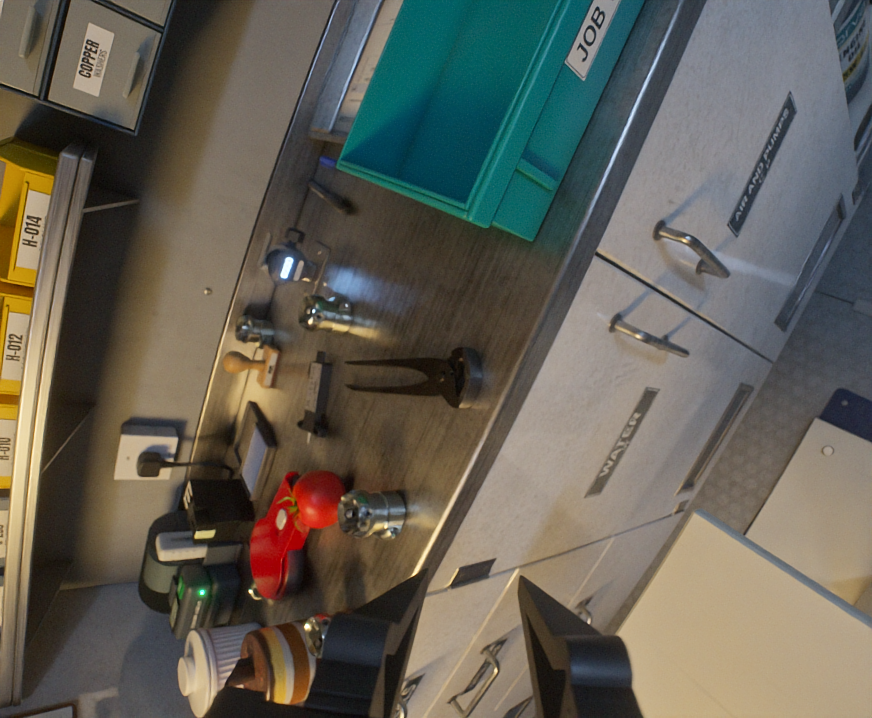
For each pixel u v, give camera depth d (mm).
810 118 493
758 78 390
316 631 429
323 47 597
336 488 463
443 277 422
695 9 287
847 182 679
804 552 823
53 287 377
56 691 576
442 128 447
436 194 326
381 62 425
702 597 227
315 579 516
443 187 432
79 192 358
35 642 622
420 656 507
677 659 230
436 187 440
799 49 412
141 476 651
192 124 552
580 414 455
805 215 616
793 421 887
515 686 820
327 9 577
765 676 199
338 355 540
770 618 202
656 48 289
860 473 777
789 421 892
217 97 554
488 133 396
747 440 949
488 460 375
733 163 426
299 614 534
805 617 192
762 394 939
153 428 685
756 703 199
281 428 631
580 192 323
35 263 372
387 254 494
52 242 361
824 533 804
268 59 567
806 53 424
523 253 356
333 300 528
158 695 633
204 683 509
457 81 440
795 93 445
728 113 384
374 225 523
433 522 387
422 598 195
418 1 414
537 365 356
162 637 720
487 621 572
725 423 840
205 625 658
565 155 326
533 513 495
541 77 275
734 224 483
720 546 225
